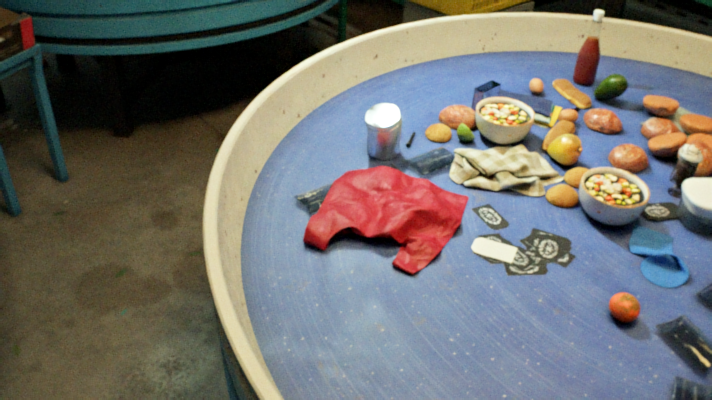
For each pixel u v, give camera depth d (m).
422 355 1.079
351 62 1.897
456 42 2.124
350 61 1.893
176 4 2.528
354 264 1.263
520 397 1.011
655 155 1.653
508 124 1.627
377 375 1.041
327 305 1.169
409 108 1.810
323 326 1.126
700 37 2.096
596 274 1.260
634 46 2.180
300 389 1.013
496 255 1.296
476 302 1.187
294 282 1.215
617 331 1.134
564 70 2.078
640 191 1.396
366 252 1.294
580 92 1.888
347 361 1.063
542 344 1.105
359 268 1.254
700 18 2.396
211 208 1.199
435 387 1.025
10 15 2.421
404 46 2.028
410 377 1.040
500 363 1.069
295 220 1.372
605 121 1.725
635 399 1.009
